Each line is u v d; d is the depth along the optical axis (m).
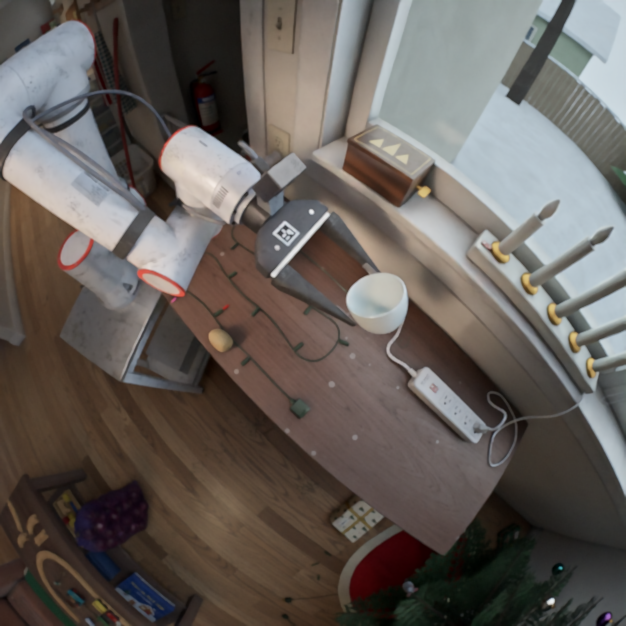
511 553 0.516
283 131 0.484
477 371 0.548
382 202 0.419
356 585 0.872
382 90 0.355
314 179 0.535
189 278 0.348
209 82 1.021
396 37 0.249
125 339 0.560
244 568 0.872
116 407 1.079
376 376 0.525
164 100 0.848
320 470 1.103
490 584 0.480
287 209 0.305
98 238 0.253
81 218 0.222
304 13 0.222
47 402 0.997
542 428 0.489
